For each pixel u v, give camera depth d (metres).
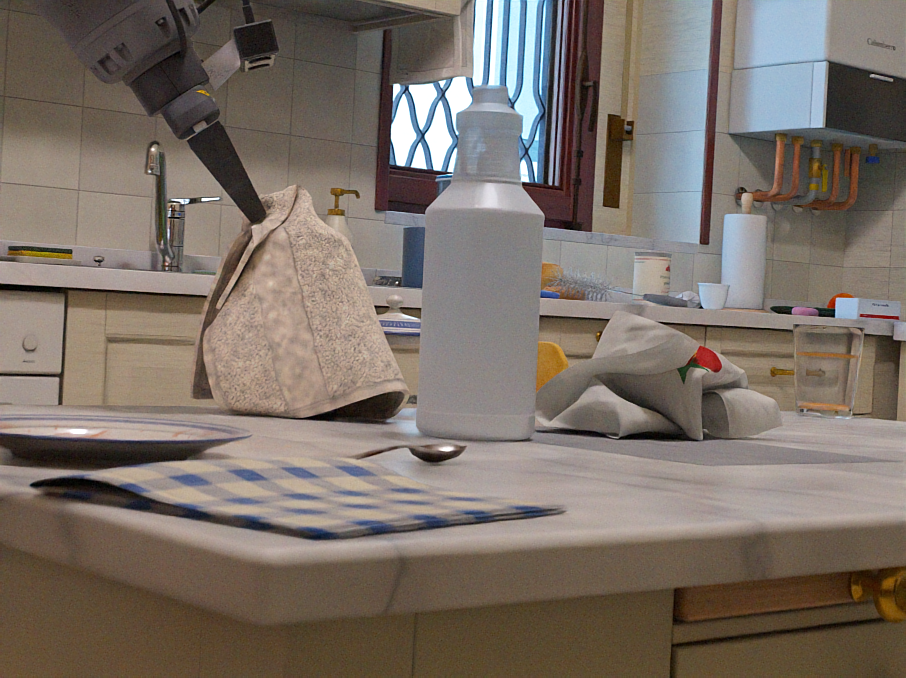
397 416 1.380
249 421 1.222
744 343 3.250
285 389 1.269
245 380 1.268
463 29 3.170
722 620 0.797
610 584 0.681
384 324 1.393
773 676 0.820
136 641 0.722
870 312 3.690
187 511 0.652
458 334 1.145
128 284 2.348
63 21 1.254
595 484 0.876
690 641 0.783
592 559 0.673
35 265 2.255
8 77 2.854
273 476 0.728
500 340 1.144
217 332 1.281
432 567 0.619
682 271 3.983
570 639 0.730
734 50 4.057
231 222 3.158
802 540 0.761
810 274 4.301
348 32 3.315
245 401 1.272
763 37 3.985
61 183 2.927
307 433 1.132
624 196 4.200
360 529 0.618
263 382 1.268
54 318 2.294
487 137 1.161
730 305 3.925
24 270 2.245
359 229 3.354
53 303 2.292
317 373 1.268
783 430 1.477
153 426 0.954
